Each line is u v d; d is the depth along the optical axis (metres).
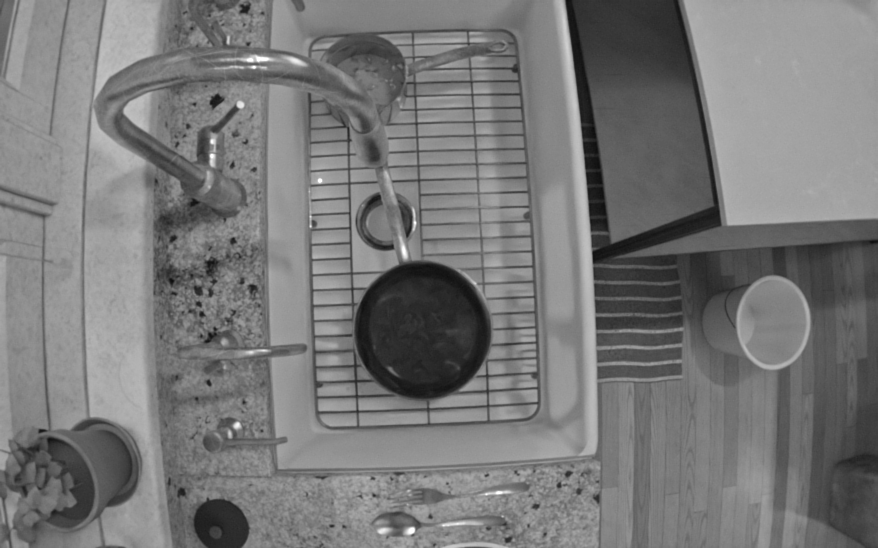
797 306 1.433
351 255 0.982
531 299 0.999
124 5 0.561
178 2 0.746
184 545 0.714
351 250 0.982
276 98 0.825
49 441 0.459
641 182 1.449
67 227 0.549
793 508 1.631
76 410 0.540
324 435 0.970
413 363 0.963
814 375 1.653
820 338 1.658
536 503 0.728
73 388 0.541
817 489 1.634
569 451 0.787
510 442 0.868
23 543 0.463
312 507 0.727
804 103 0.800
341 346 0.994
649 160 1.452
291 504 0.727
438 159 1.010
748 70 0.802
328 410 0.989
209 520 0.717
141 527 0.534
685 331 1.658
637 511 1.632
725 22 0.806
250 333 0.738
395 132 1.012
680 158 1.453
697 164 1.452
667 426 1.645
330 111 0.955
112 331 0.544
